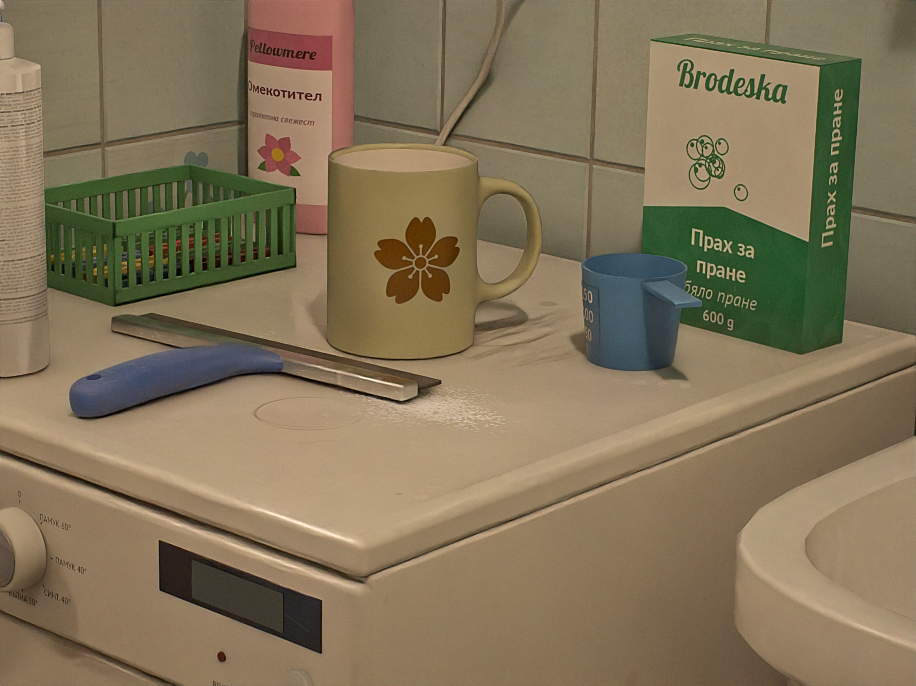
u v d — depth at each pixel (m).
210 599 1.229
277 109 1.780
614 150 1.732
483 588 1.231
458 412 1.356
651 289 1.413
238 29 1.854
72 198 1.675
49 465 1.308
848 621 1.146
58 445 1.298
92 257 1.581
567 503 1.275
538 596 1.271
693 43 1.522
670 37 1.547
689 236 1.544
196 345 1.464
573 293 1.636
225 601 1.221
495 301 1.610
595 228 1.759
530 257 1.514
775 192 1.485
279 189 1.685
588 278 1.447
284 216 1.673
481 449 1.293
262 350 1.425
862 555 1.333
